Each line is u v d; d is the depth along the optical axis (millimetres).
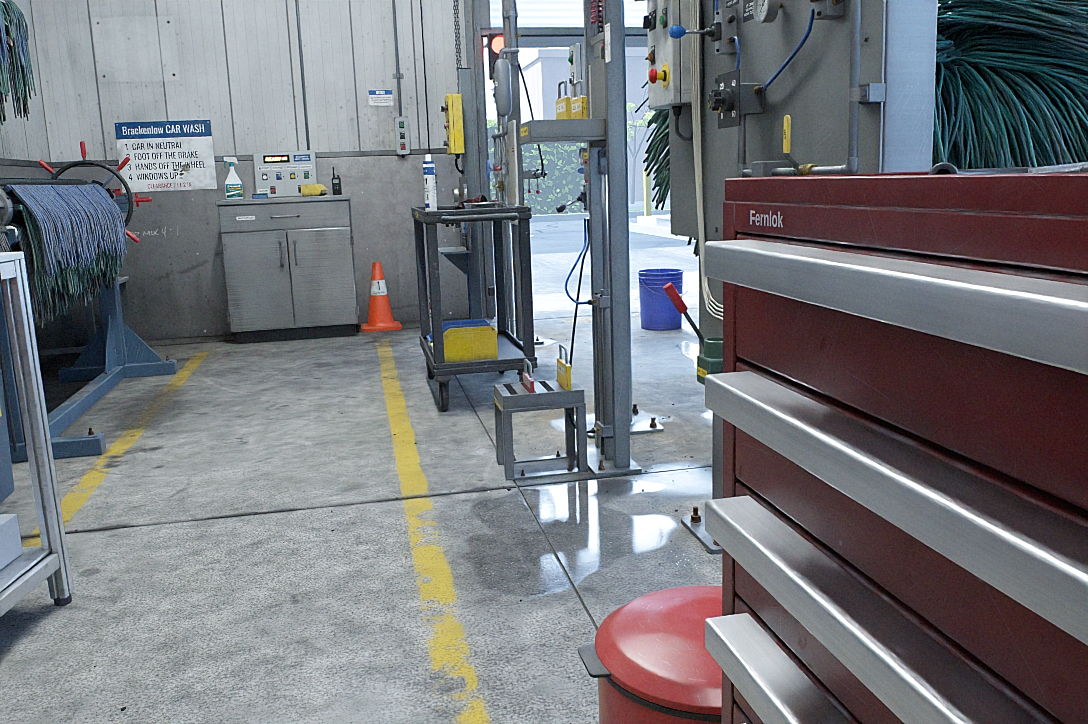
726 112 2018
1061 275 351
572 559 2345
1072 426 349
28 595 2239
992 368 393
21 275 2042
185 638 1998
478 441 3442
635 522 2580
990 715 384
